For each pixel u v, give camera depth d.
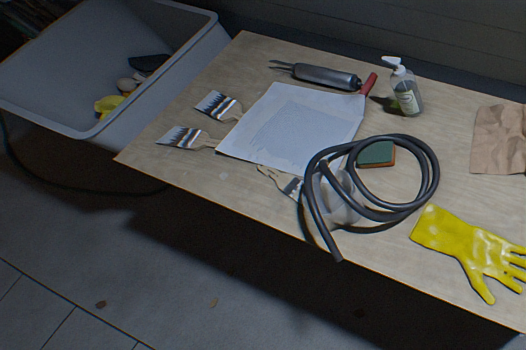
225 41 1.292
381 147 0.955
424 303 1.519
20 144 2.087
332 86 1.114
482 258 0.809
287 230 0.884
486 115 1.023
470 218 0.874
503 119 0.993
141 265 1.673
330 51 1.289
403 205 0.849
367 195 0.830
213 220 1.769
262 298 1.565
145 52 1.526
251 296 1.572
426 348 1.431
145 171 0.997
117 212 1.823
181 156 1.016
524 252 0.813
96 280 1.649
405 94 0.941
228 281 1.611
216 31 1.249
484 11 0.868
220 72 1.180
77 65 1.342
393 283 1.568
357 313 1.509
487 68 1.047
